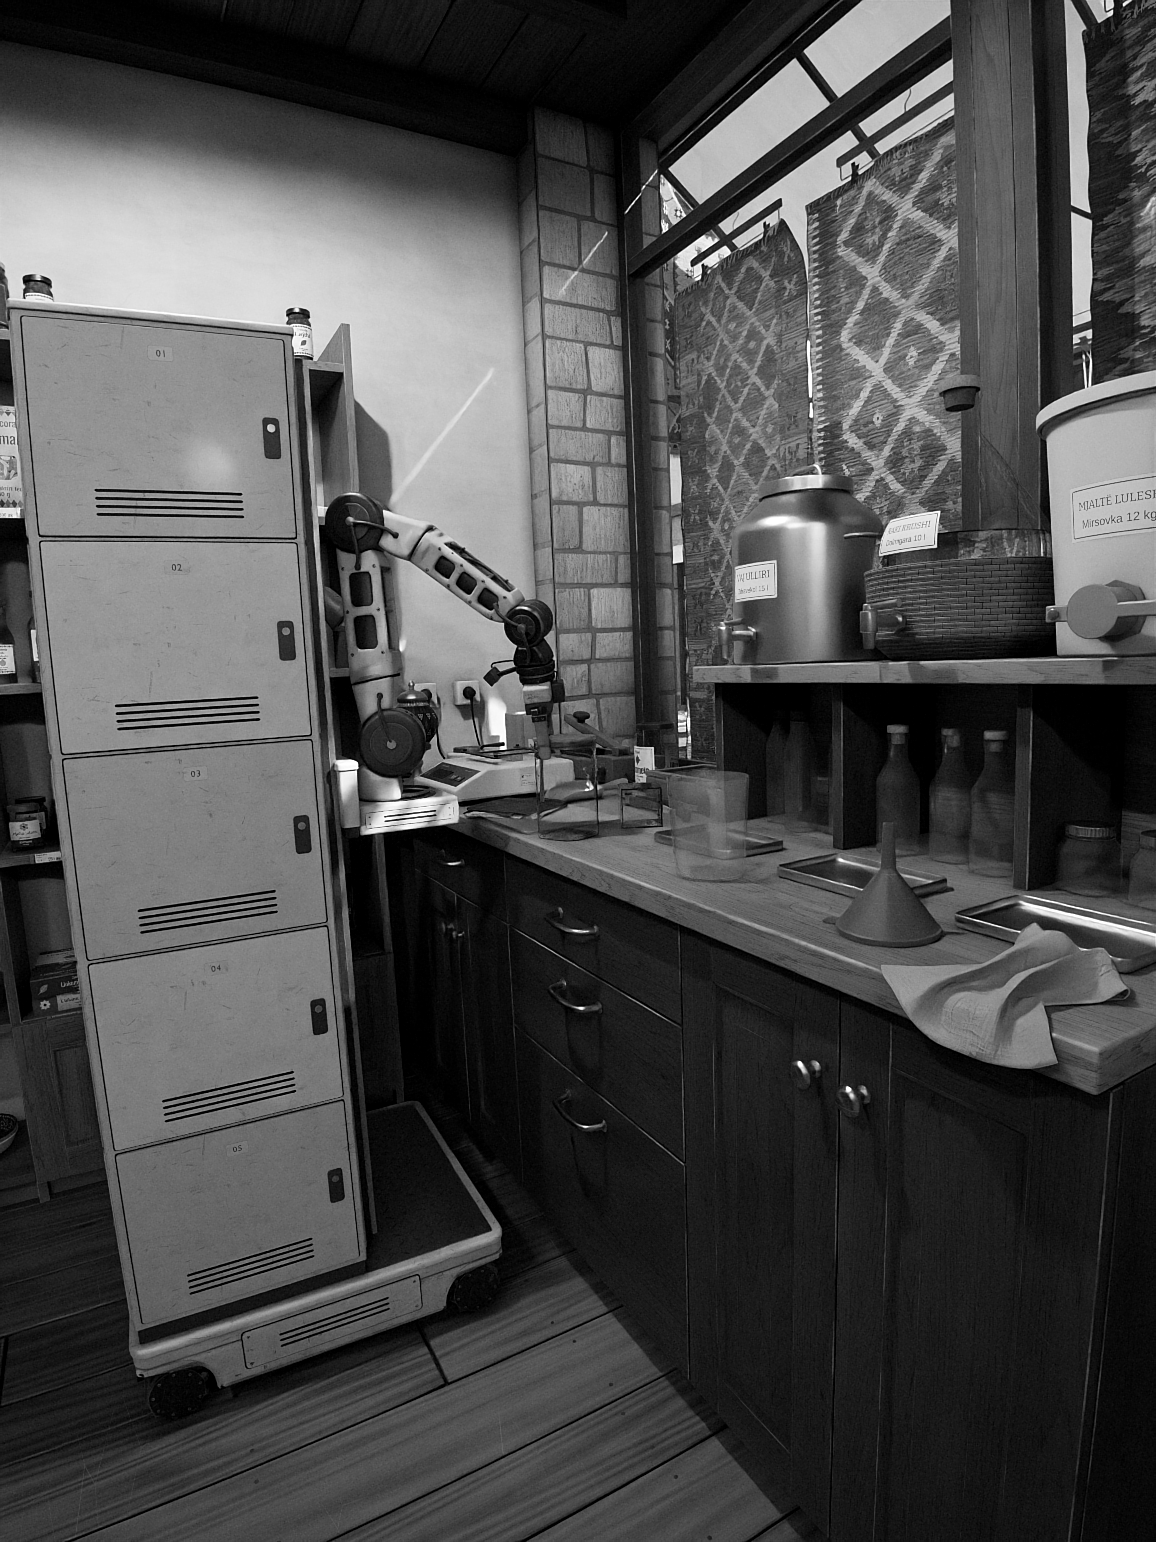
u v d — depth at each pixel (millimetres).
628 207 2573
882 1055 876
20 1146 2008
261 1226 1339
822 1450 1012
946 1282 826
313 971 1341
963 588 1090
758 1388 1121
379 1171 1741
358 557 1423
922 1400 865
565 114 2489
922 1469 871
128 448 1156
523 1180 1800
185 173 2126
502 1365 1420
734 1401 1173
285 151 2238
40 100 1953
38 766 2091
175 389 1175
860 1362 942
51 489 1119
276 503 1251
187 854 1241
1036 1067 675
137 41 1960
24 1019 1872
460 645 2619
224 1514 1154
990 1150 772
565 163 2506
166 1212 1271
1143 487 851
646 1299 1371
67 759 1160
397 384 2450
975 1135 787
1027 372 1516
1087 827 1035
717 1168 1161
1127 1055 664
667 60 2267
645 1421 1296
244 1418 1320
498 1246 1536
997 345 1561
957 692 1392
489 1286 1549
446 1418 1315
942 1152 818
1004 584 1079
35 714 2078
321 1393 1369
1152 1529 805
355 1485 1200
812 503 1362
